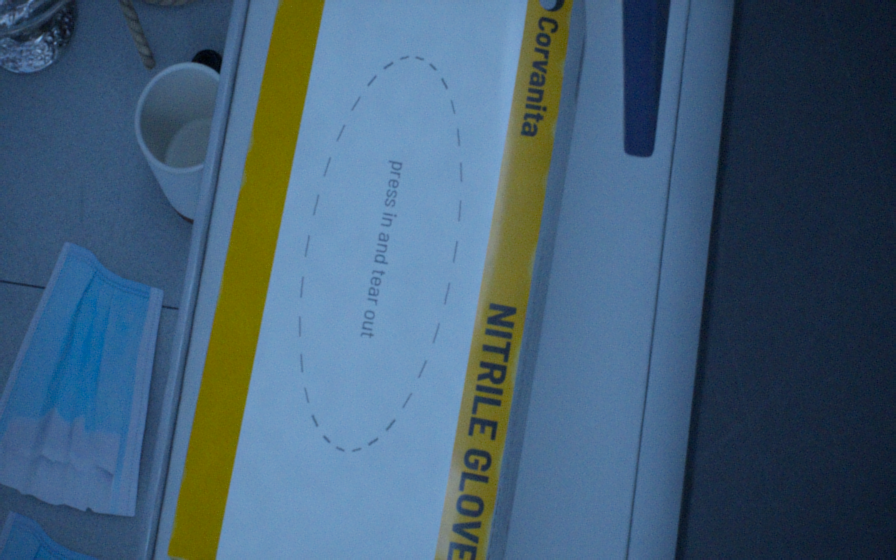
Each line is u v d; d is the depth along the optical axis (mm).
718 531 542
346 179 833
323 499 797
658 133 905
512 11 847
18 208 1708
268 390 811
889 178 565
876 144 568
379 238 825
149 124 1627
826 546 539
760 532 541
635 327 881
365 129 838
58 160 1717
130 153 1714
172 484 877
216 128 912
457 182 829
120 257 1689
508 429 800
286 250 826
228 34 924
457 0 850
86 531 1627
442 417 803
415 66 844
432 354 810
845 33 578
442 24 848
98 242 1694
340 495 797
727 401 551
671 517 858
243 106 923
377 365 811
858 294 557
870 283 557
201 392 812
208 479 802
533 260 817
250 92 924
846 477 543
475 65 842
